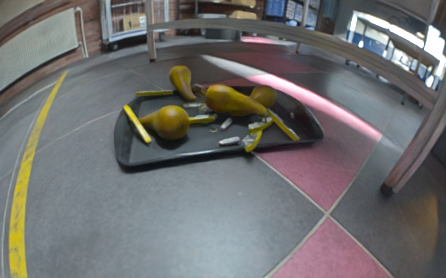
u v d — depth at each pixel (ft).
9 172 0.799
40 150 0.978
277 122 1.191
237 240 0.682
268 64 2.720
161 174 0.879
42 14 2.212
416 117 2.663
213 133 1.122
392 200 0.860
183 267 0.597
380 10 8.260
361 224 0.745
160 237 0.665
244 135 1.129
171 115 0.899
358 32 9.366
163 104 1.385
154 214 0.729
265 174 0.923
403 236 0.689
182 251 0.637
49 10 2.343
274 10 8.005
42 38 2.956
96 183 0.810
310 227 0.732
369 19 3.559
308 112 1.263
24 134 1.165
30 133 1.167
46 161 0.897
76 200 0.728
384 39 7.907
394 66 0.519
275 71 2.400
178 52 3.246
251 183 0.877
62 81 2.552
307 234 0.714
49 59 3.881
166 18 4.628
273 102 1.308
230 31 5.057
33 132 1.174
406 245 0.651
